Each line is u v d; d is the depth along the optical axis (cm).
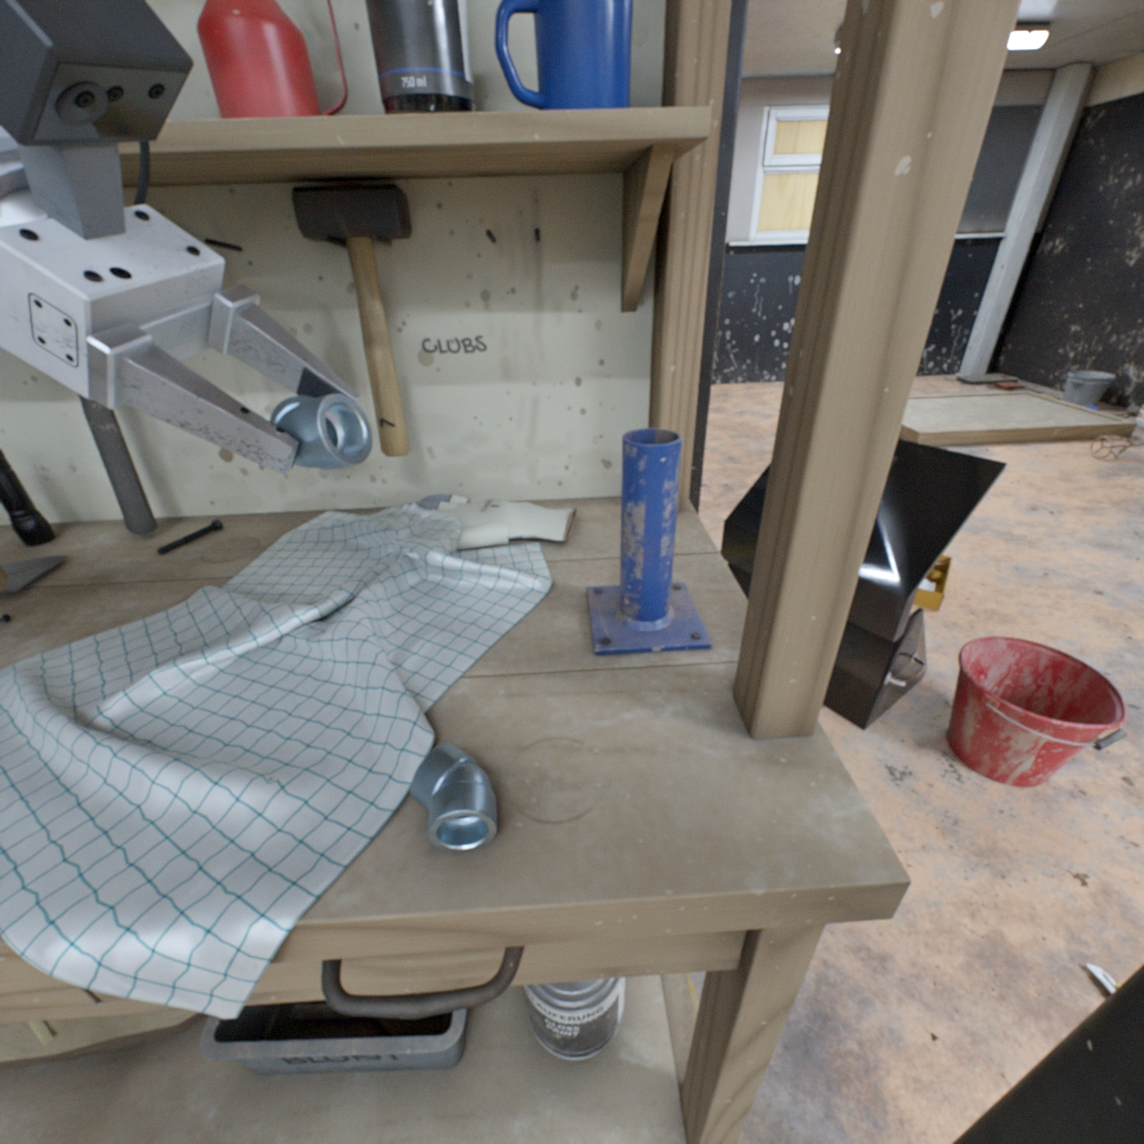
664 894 28.5
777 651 33.1
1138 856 115.5
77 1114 72.7
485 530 61.3
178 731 39.0
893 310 23.4
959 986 96.4
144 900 28.7
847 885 28.7
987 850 117.6
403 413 63.0
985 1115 28.1
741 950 40.7
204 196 55.2
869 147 20.5
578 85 42.0
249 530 68.4
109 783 34.8
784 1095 84.8
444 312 61.7
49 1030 72.0
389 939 29.0
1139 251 388.3
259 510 72.9
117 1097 74.1
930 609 194.4
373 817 32.6
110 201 24.9
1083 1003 93.8
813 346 25.5
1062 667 133.8
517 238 58.4
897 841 119.9
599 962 40.4
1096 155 414.8
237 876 29.7
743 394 480.2
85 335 24.2
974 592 202.9
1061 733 116.4
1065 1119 23.2
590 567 58.1
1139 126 384.2
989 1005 93.9
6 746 38.3
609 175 56.0
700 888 28.7
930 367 519.0
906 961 100.0
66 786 35.1
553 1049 75.9
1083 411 373.2
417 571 56.5
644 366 65.9
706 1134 59.1
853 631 139.7
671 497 41.8
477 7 49.1
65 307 23.5
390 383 60.4
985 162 436.2
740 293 477.4
